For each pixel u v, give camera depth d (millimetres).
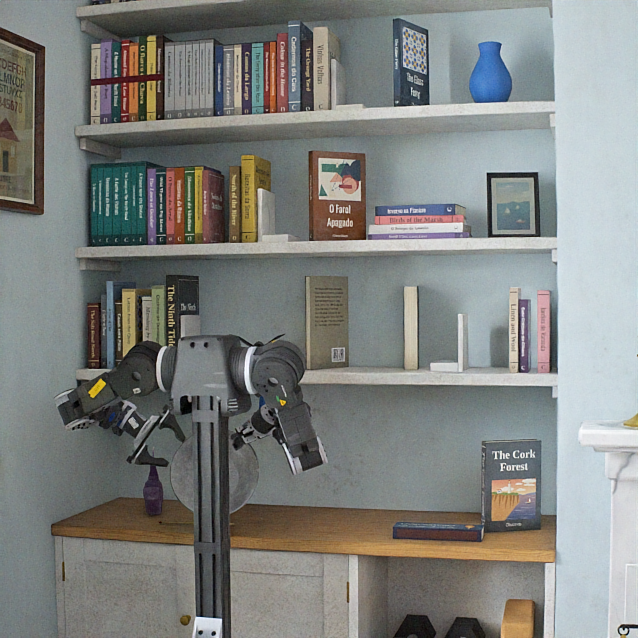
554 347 2789
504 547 2426
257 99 2761
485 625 2817
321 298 2805
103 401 2367
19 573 2559
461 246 2588
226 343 2267
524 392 2810
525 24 2793
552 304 2788
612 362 2365
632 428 2198
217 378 2253
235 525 2706
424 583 2858
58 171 2767
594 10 2361
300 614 2569
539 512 2606
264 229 2801
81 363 2895
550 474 2796
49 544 2708
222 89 2785
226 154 3012
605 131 2360
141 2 2793
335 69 2724
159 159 3064
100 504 2997
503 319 2822
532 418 2806
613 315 2363
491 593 2812
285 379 2231
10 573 2518
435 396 2871
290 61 2720
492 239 2568
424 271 2874
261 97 2758
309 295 2776
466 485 2853
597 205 2368
